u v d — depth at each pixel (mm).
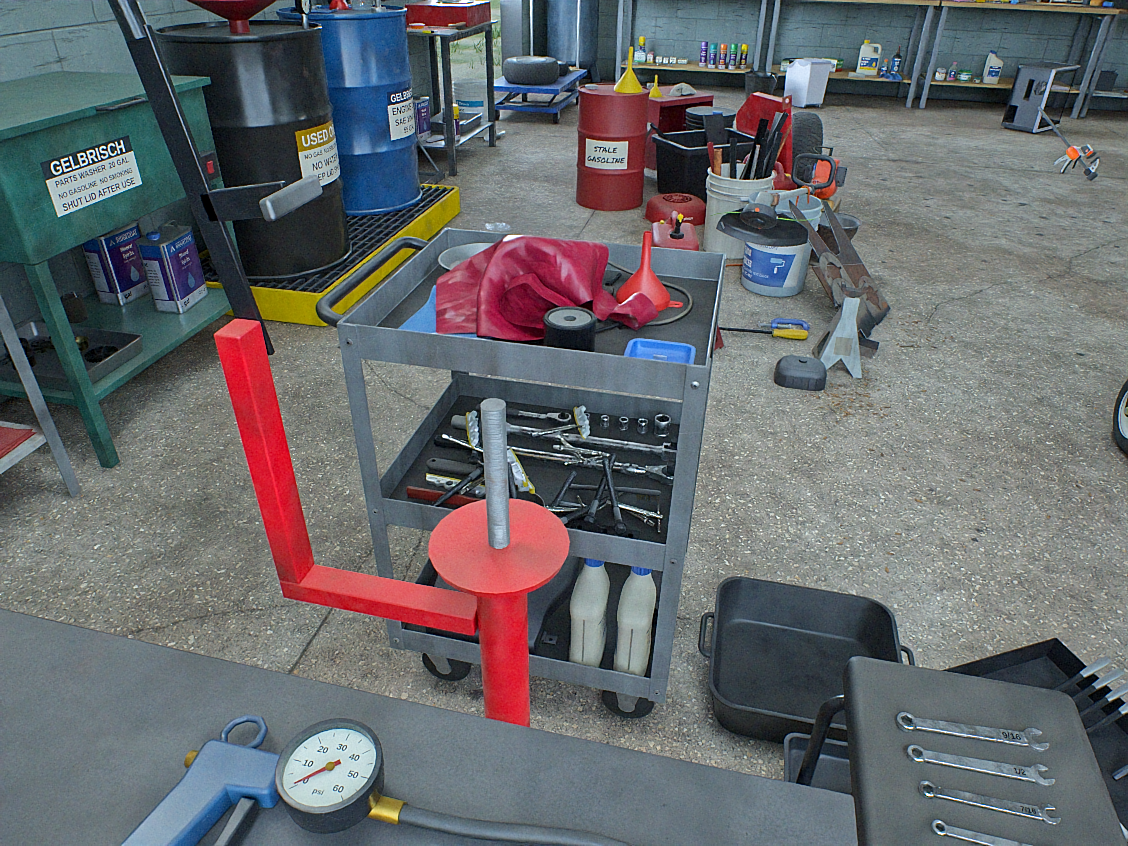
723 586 1606
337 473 2099
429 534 1892
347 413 2361
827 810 500
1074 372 2649
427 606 903
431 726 551
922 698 1024
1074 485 2093
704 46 7181
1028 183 4759
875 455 2205
